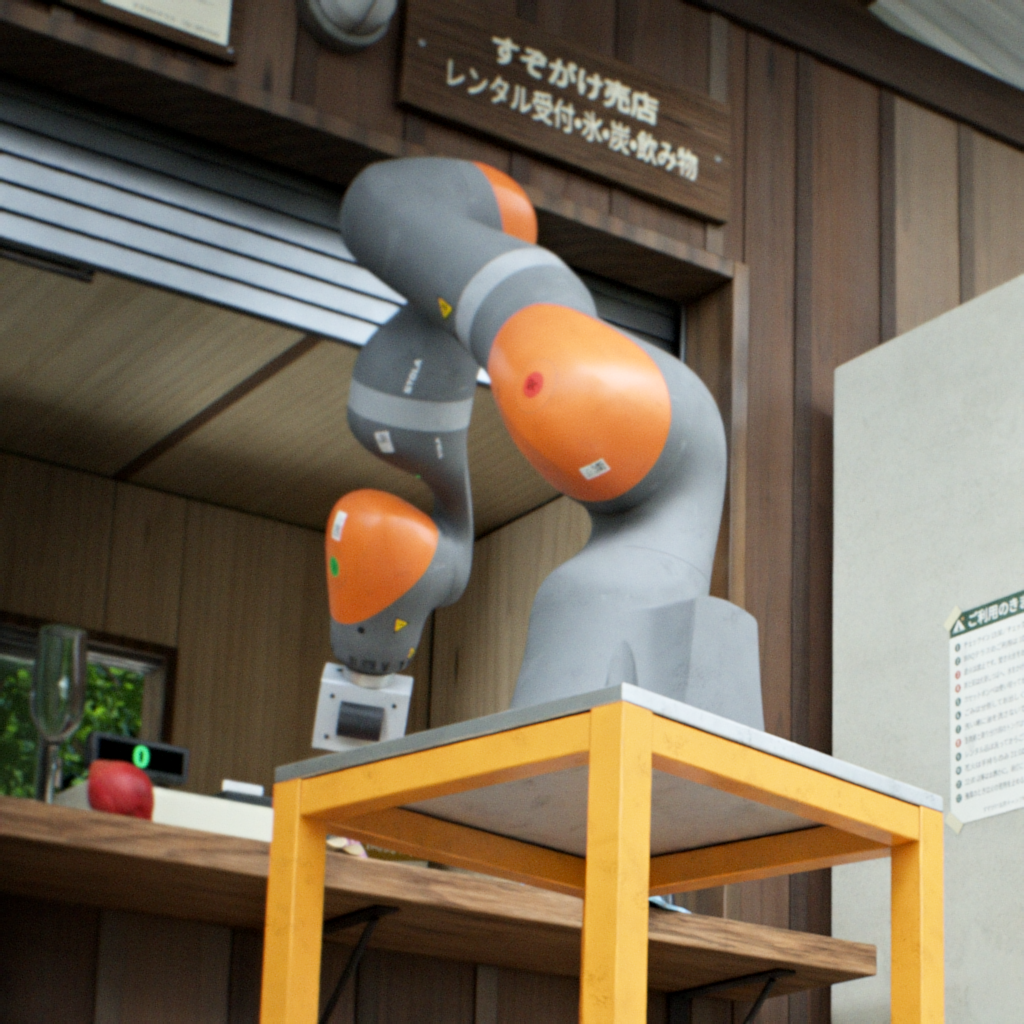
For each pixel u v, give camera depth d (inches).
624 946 78.20
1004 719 128.48
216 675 223.76
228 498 225.45
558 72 137.18
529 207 104.72
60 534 216.12
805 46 150.66
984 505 132.31
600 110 138.68
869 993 133.78
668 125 141.80
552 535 224.86
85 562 217.24
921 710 133.89
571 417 90.42
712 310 144.98
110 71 120.93
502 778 83.88
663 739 81.21
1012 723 127.95
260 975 117.33
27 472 215.03
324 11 126.98
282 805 89.46
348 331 134.70
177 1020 114.17
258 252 131.00
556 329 92.32
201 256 129.11
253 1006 116.57
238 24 124.36
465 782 84.41
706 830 96.55
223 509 227.08
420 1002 122.73
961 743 130.85
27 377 199.03
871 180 153.45
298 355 194.94
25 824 99.23
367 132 128.76
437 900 111.19
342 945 120.46
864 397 142.01
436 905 111.26
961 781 130.40
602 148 138.29
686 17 145.78
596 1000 78.06
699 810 93.52
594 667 89.01
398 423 105.22
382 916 112.68
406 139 130.80
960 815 130.06
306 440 212.33
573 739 80.94
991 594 130.80
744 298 143.95
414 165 101.79
